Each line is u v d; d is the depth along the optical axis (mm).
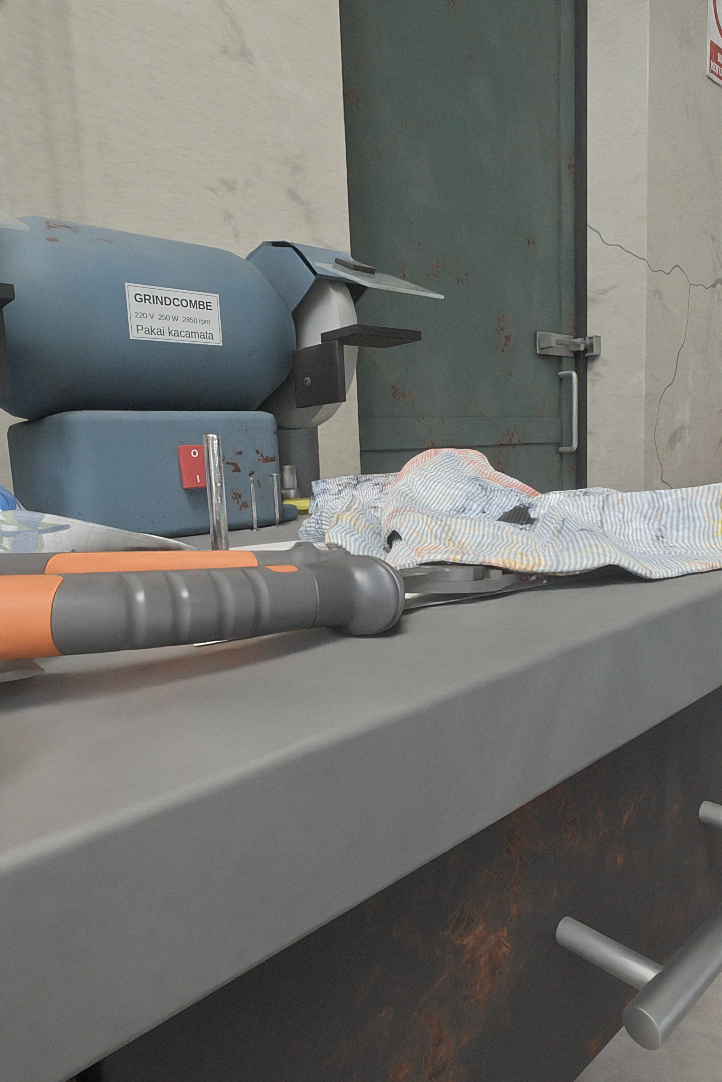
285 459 749
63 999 104
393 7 1261
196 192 868
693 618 239
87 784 118
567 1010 243
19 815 109
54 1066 104
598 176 1661
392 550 297
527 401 1617
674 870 293
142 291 468
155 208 835
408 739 149
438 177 1370
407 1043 188
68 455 449
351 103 1216
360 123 1232
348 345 583
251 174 917
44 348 440
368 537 319
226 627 171
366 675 170
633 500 322
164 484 484
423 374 1385
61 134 760
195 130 861
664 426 1725
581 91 1613
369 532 324
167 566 208
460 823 163
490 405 1530
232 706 153
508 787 175
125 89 801
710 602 247
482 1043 211
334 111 996
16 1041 100
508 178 1509
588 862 245
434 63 1339
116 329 460
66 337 443
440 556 251
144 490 475
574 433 1664
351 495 350
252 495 513
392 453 1347
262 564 218
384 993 180
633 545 313
